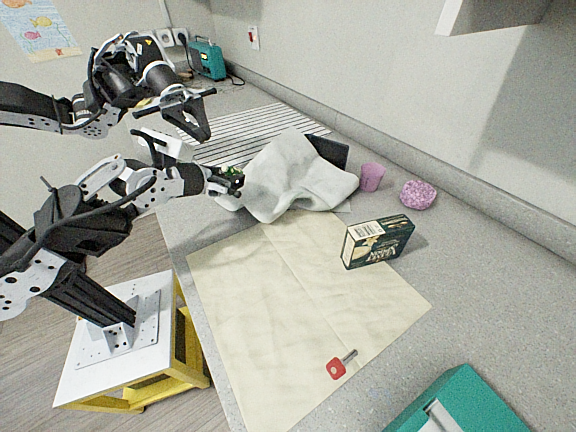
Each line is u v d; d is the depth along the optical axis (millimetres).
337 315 352
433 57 480
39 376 1048
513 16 289
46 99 460
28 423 931
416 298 370
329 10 642
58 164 1304
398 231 357
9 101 403
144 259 1506
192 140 755
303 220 494
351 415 270
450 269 407
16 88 417
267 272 406
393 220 370
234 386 290
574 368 298
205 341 329
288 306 363
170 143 299
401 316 350
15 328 1200
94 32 1078
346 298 371
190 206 532
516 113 407
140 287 860
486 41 401
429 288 383
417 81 526
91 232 278
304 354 315
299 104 913
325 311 357
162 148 305
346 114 753
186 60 1341
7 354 1112
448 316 350
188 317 1094
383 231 354
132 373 667
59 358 1101
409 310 356
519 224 456
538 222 429
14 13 918
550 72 354
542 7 317
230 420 268
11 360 1094
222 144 733
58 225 244
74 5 995
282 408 275
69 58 1083
